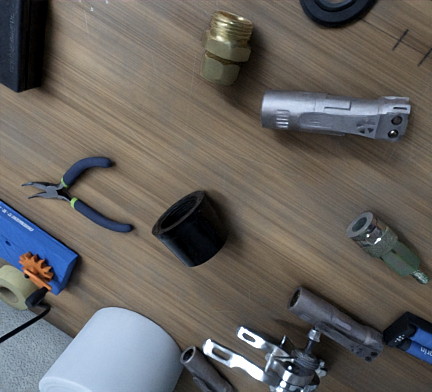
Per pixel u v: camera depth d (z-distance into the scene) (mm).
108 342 391
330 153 233
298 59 209
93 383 352
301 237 278
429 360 277
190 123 259
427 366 305
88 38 251
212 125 253
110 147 300
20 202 393
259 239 295
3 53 255
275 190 264
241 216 289
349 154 228
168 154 281
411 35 183
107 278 413
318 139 230
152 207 321
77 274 433
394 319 290
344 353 334
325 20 188
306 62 208
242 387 436
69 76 275
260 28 207
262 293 330
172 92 250
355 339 287
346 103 192
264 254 302
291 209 268
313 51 203
